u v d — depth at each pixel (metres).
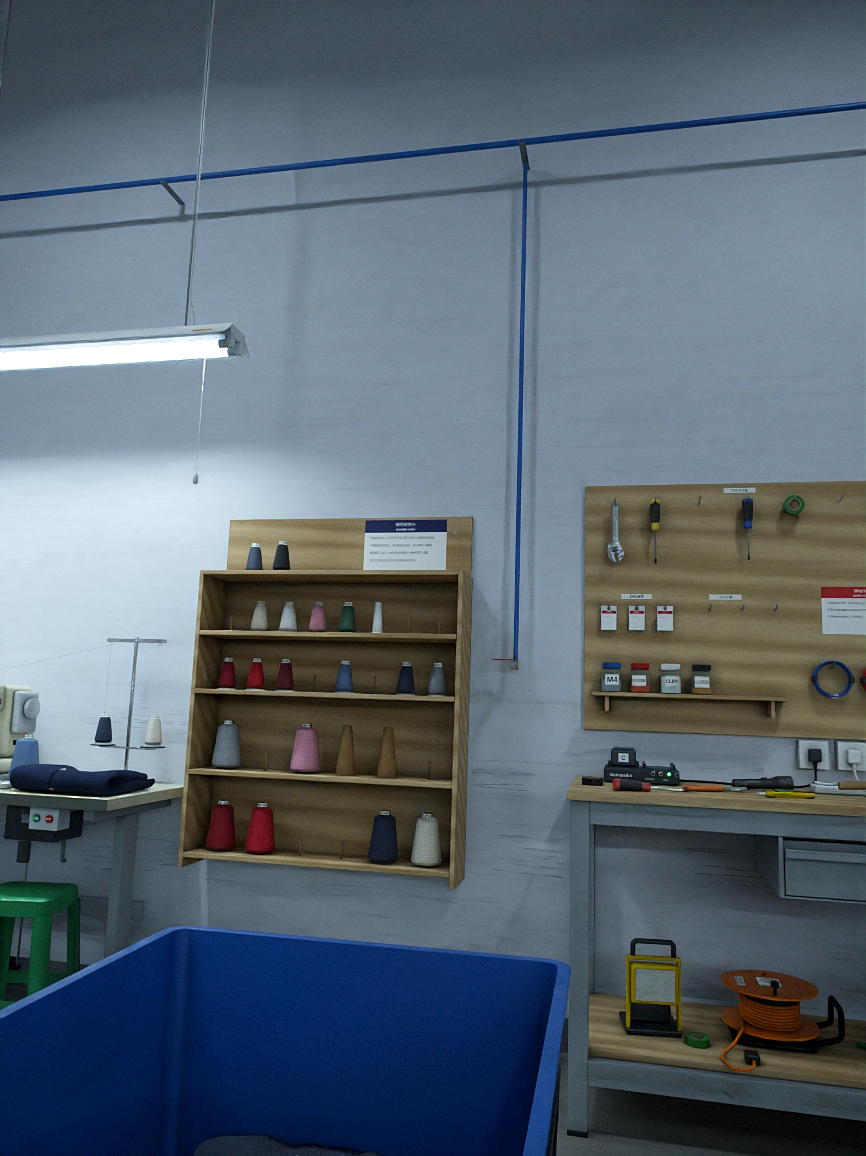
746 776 2.703
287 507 3.182
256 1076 1.226
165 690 3.174
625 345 3.001
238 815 3.025
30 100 3.739
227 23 3.577
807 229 2.927
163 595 3.235
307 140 3.406
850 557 2.722
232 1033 1.244
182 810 2.876
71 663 3.274
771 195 2.971
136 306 3.459
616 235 3.070
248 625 3.128
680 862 2.706
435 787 2.708
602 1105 2.337
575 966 2.223
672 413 2.929
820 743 2.639
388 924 2.870
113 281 3.501
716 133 3.048
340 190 3.340
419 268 3.216
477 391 3.092
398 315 3.205
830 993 2.562
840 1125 2.270
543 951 2.752
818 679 2.687
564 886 2.769
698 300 2.970
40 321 3.548
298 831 2.970
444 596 2.987
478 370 3.103
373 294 3.240
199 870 3.039
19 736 3.126
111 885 2.756
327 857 2.845
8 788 2.755
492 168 3.215
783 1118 2.298
